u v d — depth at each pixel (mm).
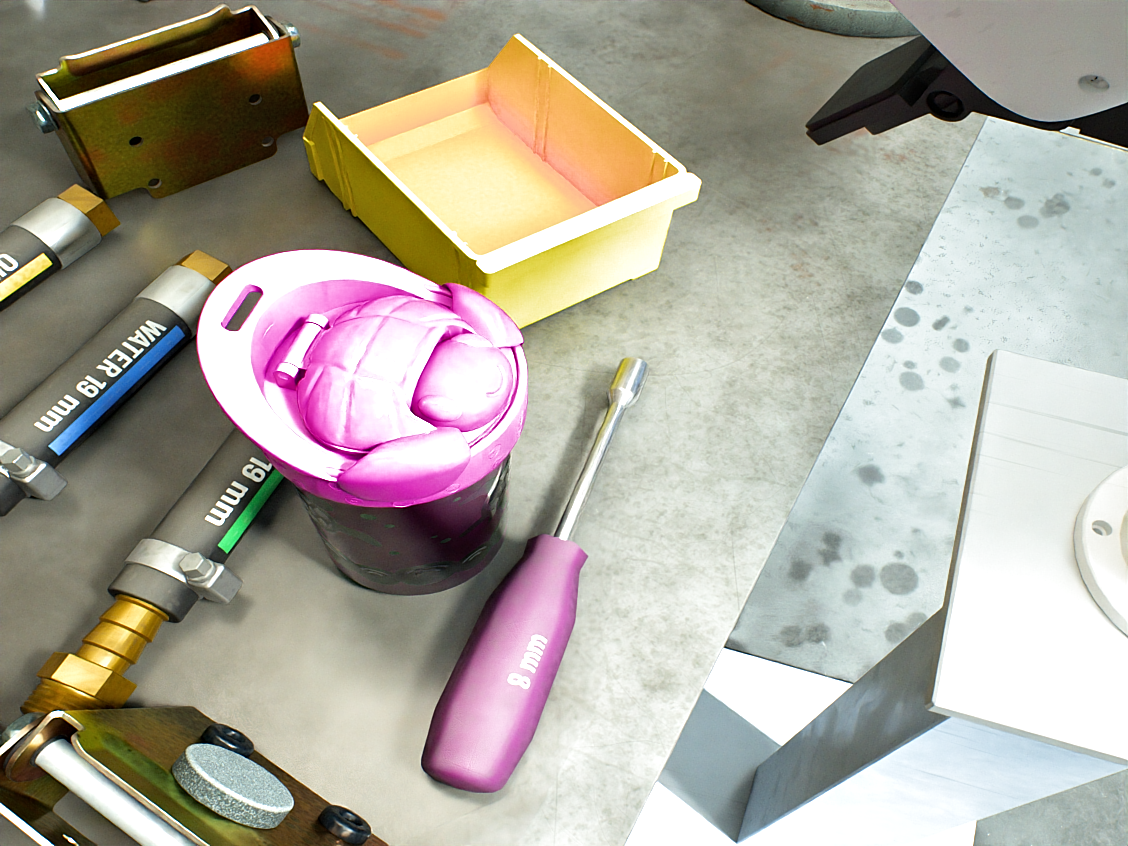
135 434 443
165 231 512
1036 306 1670
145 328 443
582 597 408
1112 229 1777
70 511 421
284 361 307
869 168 558
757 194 543
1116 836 1201
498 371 303
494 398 300
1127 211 1804
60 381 424
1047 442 506
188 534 387
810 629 1333
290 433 293
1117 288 1698
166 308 450
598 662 393
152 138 493
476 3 631
